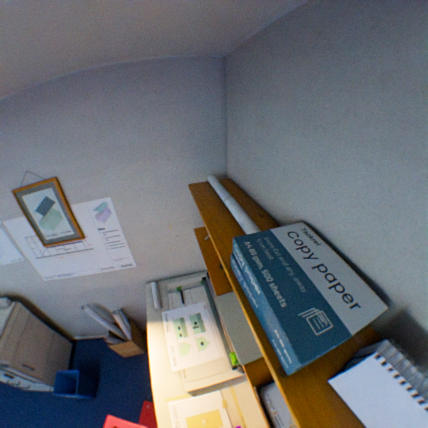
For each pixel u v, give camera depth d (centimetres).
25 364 81.6
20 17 14.6
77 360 142.1
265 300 28.7
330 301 26.2
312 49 29.1
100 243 108.4
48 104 59.7
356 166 29.5
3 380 74.5
